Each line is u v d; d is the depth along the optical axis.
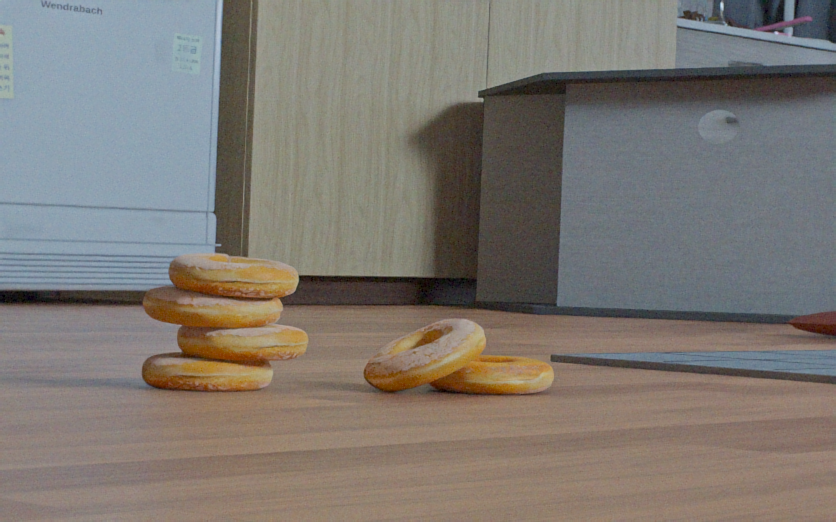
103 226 3.408
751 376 1.677
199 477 0.825
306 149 3.745
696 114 3.474
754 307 3.415
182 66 3.514
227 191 3.700
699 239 3.468
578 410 1.252
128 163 3.440
